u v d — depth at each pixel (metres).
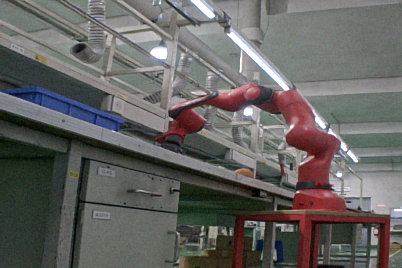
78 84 2.132
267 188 1.947
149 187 1.265
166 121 2.589
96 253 1.049
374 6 4.378
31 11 2.587
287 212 1.580
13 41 1.633
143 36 5.500
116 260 1.114
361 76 7.187
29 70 1.954
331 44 6.038
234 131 4.073
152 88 8.466
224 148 3.586
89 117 1.423
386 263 1.615
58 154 1.002
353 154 6.705
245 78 4.052
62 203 0.964
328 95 7.439
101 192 1.081
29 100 1.238
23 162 1.128
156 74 3.372
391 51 6.100
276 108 2.021
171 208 1.363
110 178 1.115
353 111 9.256
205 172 1.438
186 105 2.186
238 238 1.799
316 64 6.813
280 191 2.109
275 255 6.408
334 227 4.827
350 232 4.748
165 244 1.322
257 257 4.646
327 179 1.757
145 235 1.234
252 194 1.928
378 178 17.490
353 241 4.644
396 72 6.885
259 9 4.527
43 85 2.167
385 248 1.626
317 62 6.729
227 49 6.454
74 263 0.997
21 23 5.806
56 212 0.963
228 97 2.112
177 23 2.734
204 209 3.859
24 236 1.067
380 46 5.967
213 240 14.130
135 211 1.200
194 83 2.938
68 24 2.545
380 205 17.175
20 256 1.056
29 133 0.901
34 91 1.225
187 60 3.300
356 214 1.595
